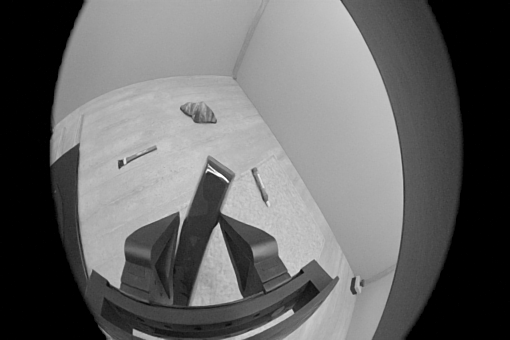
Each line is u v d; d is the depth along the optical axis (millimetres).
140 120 294
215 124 480
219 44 546
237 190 382
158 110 357
